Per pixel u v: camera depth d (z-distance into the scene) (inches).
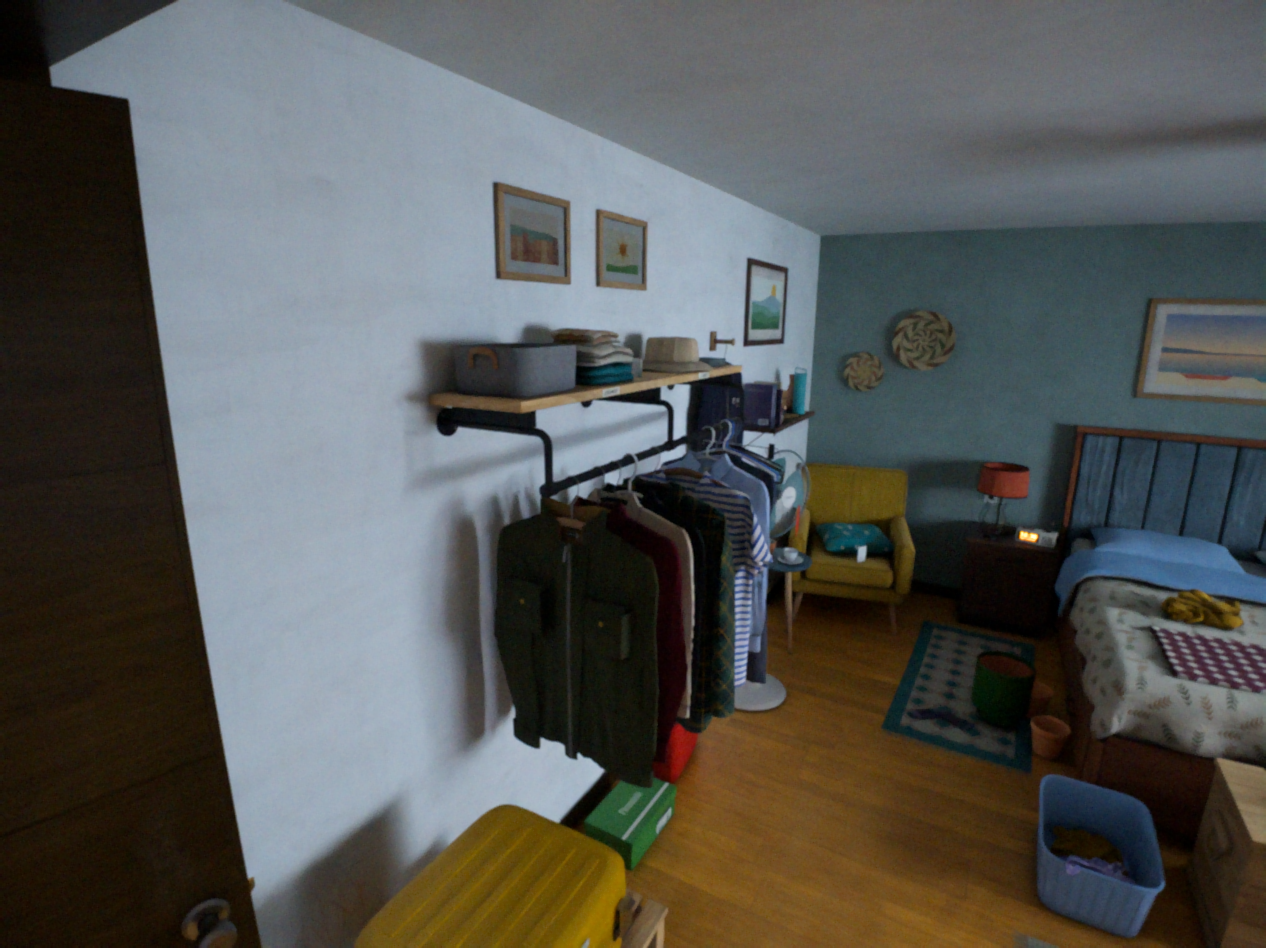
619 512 64.50
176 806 33.65
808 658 142.04
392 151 53.70
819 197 117.59
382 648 59.36
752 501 87.26
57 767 29.60
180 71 39.25
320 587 52.90
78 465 28.49
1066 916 78.56
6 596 27.36
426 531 62.45
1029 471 158.19
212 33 40.50
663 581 63.52
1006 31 47.77
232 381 44.71
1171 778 87.06
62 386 27.63
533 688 68.38
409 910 48.35
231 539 45.97
